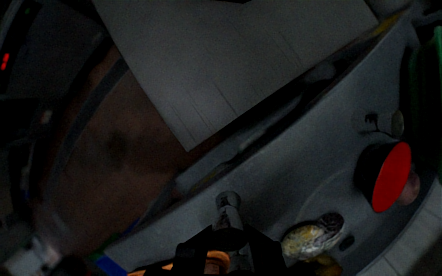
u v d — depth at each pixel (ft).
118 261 0.999
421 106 0.424
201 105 0.675
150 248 0.920
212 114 0.680
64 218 4.011
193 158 3.249
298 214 0.820
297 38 0.600
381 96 0.668
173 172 3.324
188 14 0.599
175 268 0.340
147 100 3.073
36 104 2.154
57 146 3.404
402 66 0.600
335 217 0.730
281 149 0.755
